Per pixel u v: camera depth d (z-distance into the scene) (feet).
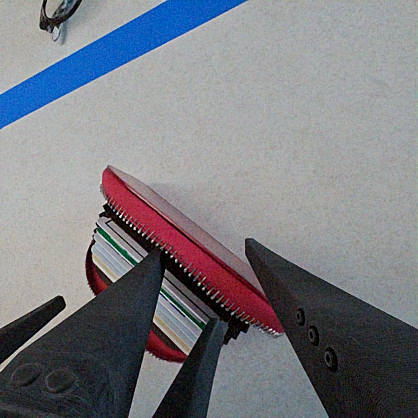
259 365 0.534
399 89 0.523
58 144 0.775
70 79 0.795
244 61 0.632
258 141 0.596
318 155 0.553
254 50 0.628
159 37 0.716
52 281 0.717
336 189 0.533
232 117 0.622
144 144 0.686
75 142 0.757
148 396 0.595
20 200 0.791
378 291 0.489
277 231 0.558
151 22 0.731
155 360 0.601
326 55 0.575
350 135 0.539
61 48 0.825
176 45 0.697
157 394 0.589
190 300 0.419
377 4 0.556
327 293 0.188
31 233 0.762
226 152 0.616
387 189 0.506
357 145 0.533
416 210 0.488
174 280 0.439
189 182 0.634
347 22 0.571
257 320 0.320
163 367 0.593
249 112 0.611
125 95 0.726
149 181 0.668
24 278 0.748
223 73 0.644
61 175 0.756
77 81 0.785
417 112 0.508
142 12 0.746
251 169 0.592
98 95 0.754
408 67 0.522
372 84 0.539
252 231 0.574
